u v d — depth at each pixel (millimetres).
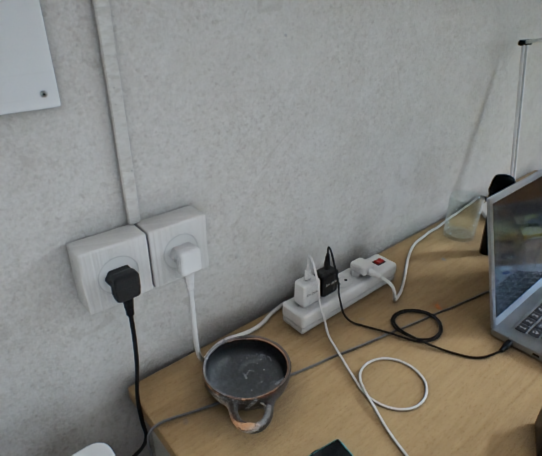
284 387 610
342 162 815
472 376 681
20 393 563
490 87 1080
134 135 538
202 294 706
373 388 660
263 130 666
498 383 669
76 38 460
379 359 708
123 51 495
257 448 573
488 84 1068
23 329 536
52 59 452
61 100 472
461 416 617
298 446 576
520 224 770
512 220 749
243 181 677
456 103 1003
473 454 567
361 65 754
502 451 571
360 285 824
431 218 1127
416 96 892
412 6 785
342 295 797
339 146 793
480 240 1049
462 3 879
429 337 747
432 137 988
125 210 564
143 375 687
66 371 596
